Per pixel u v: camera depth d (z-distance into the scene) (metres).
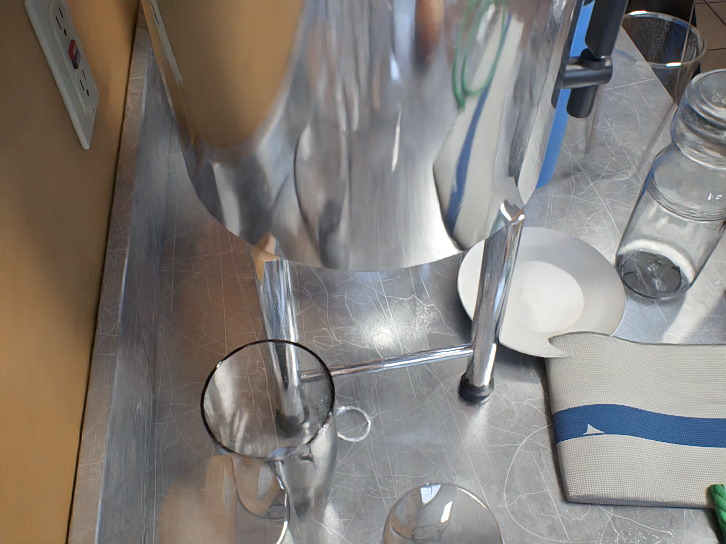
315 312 0.616
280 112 0.304
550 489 0.512
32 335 0.381
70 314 0.444
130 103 0.647
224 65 0.298
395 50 0.275
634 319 0.610
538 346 0.574
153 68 0.713
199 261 0.655
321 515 0.500
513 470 0.522
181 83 0.333
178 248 0.665
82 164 0.504
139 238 0.569
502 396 0.562
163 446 0.535
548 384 0.558
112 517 0.420
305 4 0.261
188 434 0.541
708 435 0.529
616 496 0.495
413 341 0.596
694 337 0.598
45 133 0.435
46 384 0.392
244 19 0.274
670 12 1.949
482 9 0.272
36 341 0.385
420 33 0.271
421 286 0.635
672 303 0.621
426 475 0.519
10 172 0.375
